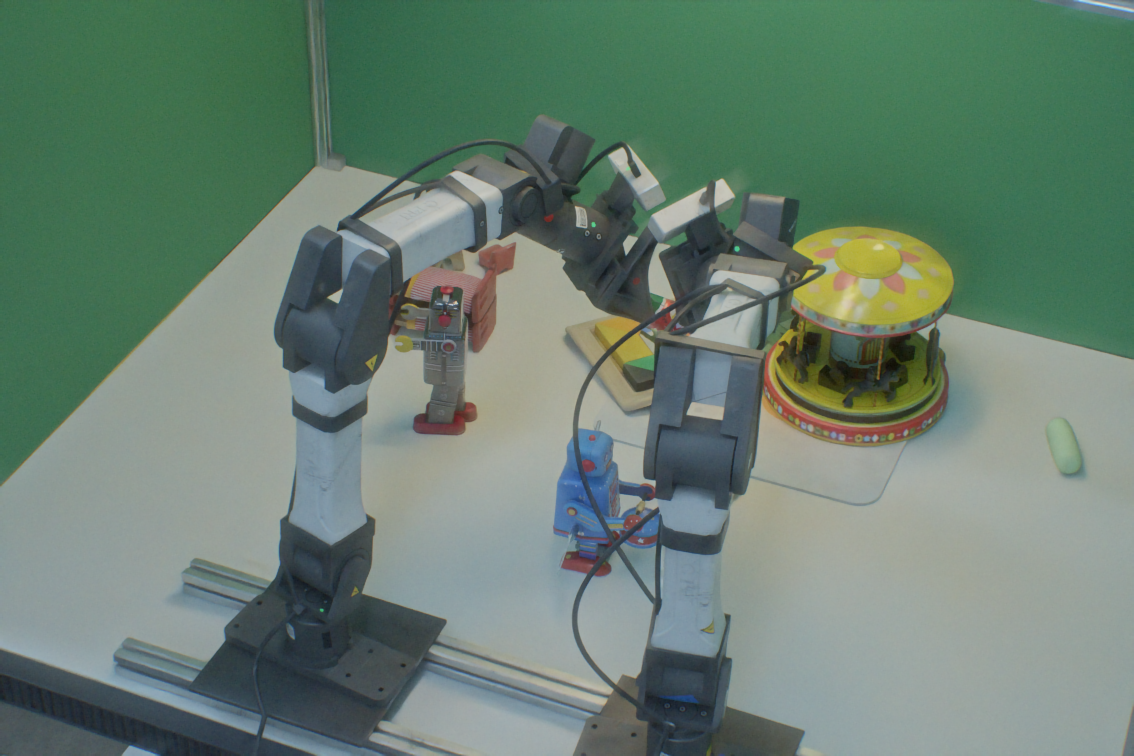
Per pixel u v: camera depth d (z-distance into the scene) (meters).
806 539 2.578
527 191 2.281
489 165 2.297
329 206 3.111
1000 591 2.514
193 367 2.818
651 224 2.346
